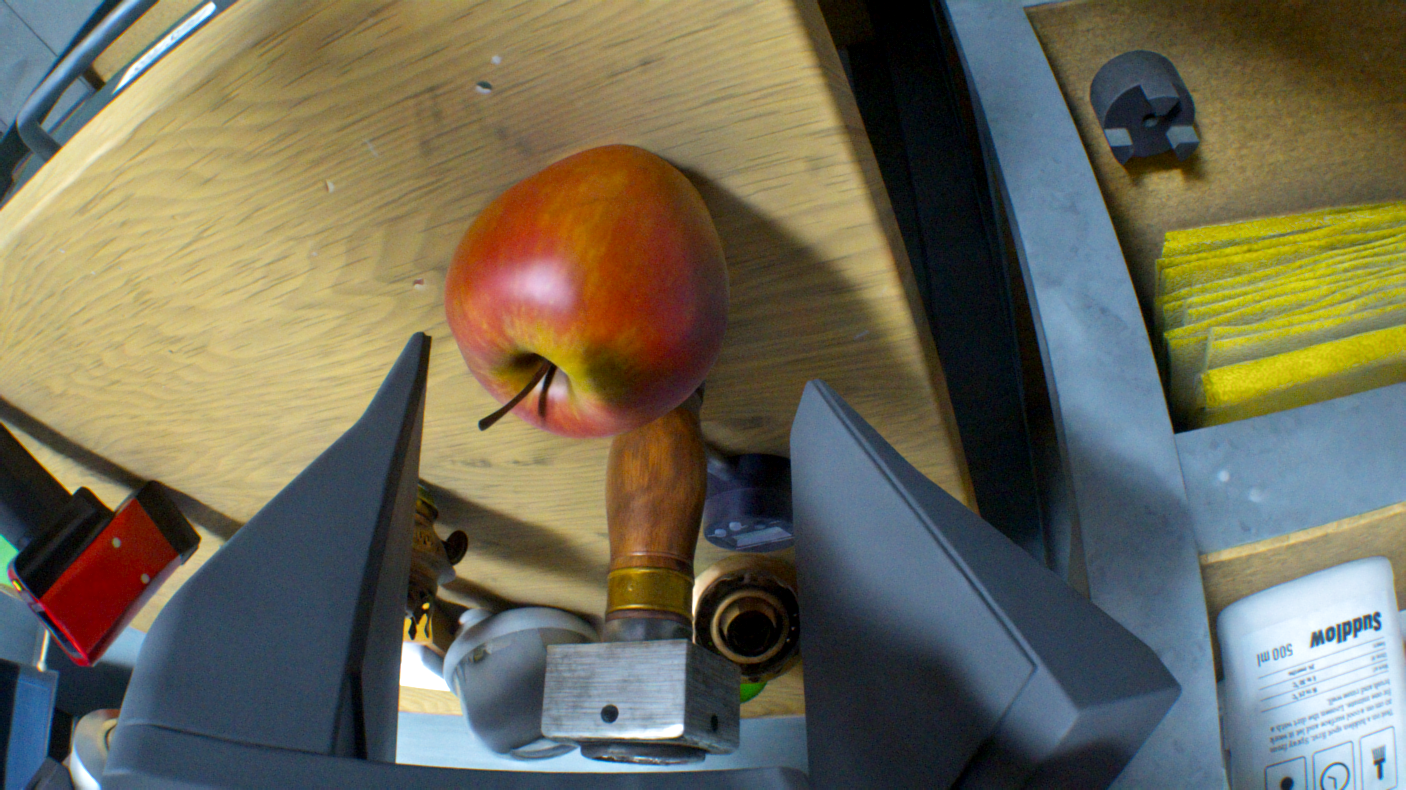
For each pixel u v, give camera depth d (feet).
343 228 0.697
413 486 0.364
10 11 3.099
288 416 1.018
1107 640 0.294
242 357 0.892
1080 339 0.810
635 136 0.607
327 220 0.687
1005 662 0.288
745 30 0.519
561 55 0.540
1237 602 0.783
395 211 0.679
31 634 3.755
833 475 0.426
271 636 0.204
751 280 0.754
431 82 0.557
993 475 2.178
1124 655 0.286
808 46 0.531
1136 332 0.786
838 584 0.410
